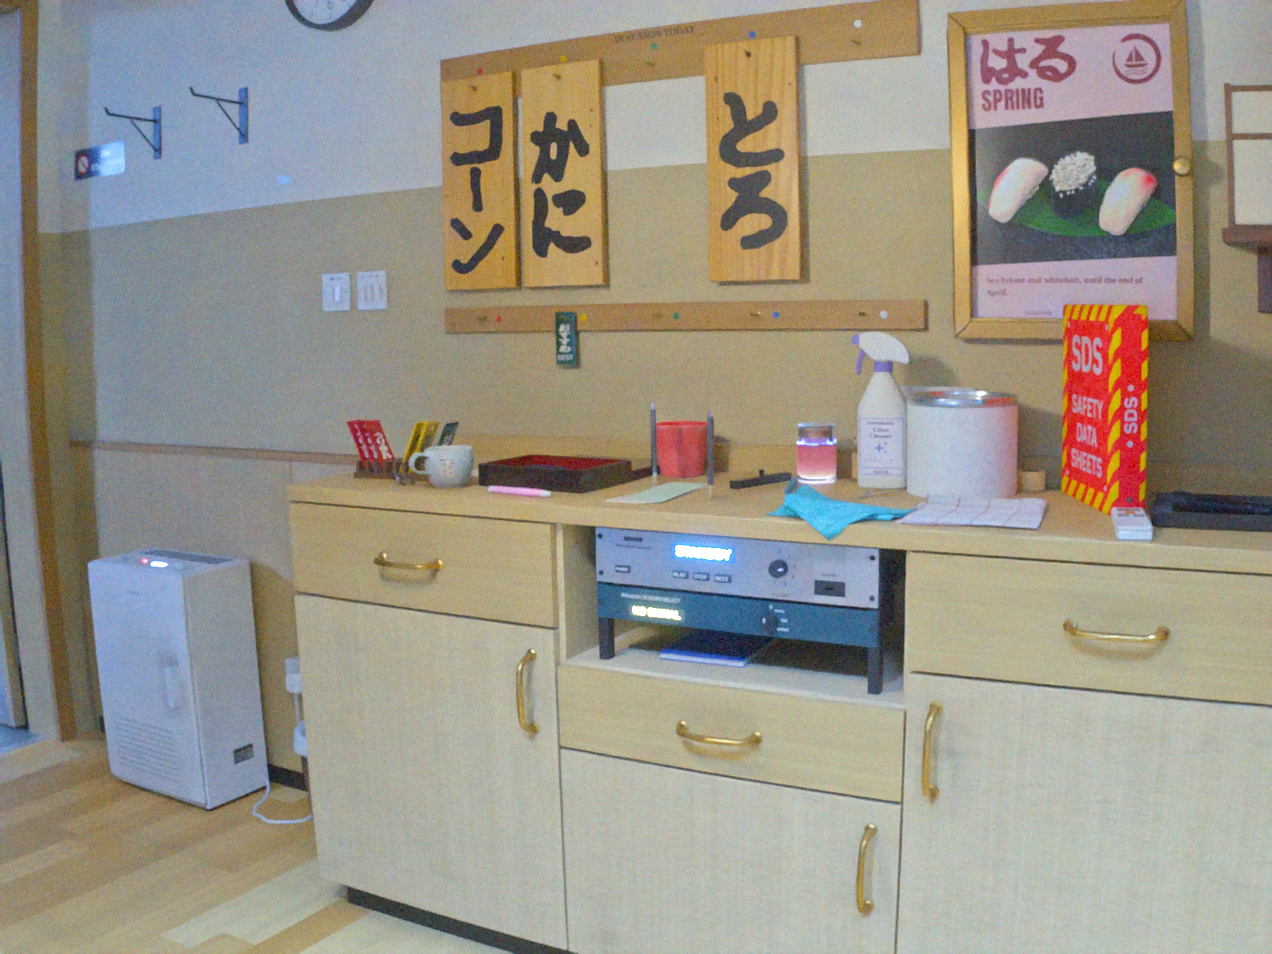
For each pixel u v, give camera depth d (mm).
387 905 2467
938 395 2167
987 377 2190
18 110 3240
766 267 2334
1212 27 1919
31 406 3344
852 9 2209
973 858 1779
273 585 3093
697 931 2028
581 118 2488
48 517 3410
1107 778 1669
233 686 3045
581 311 2563
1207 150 1953
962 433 1998
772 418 2402
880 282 2266
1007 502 1919
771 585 1937
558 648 2112
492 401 2716
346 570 2311
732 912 1991
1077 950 1712
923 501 2012
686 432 2316
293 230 2950
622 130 2487
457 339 2744
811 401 2360
